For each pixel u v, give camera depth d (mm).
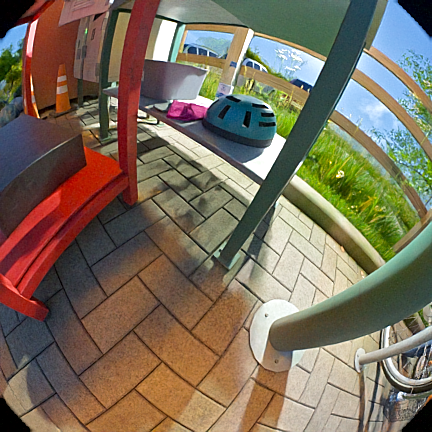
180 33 550
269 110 376
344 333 178
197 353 302
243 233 388
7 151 163
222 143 355
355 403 193
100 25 300
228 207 653
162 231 490
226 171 832
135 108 294
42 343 159
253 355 324
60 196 275
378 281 151
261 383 278
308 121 195
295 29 247
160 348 286
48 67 506
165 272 412
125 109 275
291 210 795
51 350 163
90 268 344
